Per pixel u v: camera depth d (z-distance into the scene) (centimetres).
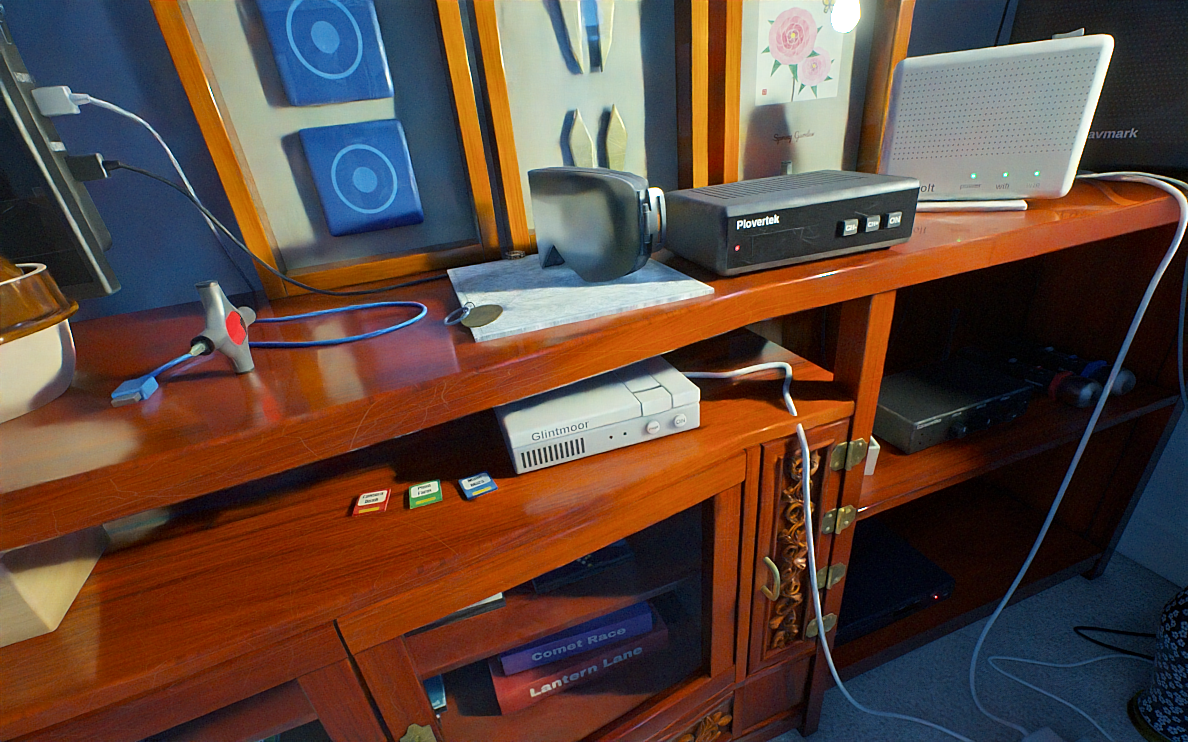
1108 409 88.3
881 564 103.2
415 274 63.9
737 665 73.9
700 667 78.1
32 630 40.5
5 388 36.0
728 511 59.4
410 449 59.8
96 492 30.4
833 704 94.7
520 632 63.0
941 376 91.3
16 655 39.5
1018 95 59.0
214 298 38.1
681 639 82.6
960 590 102.3
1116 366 70.1
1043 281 106.1
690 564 69.7
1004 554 108.8
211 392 38.4
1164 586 108.8
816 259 50.9
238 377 40.5
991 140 61.7
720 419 58.9
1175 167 69.1
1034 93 58.3
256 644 39.7
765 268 49.8
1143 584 109.7
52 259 44.3
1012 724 84.6
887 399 86.5
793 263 50.4
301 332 48.7
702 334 45.9
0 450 33.6
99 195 63.6
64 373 40.0
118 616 41.9
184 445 31.7
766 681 79.6
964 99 61.2
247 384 39.1
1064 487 79.8
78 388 41.8
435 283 59.2
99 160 45.7
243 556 46.7
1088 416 87.1
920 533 116.1
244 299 61.7
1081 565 106.4
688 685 71.5
